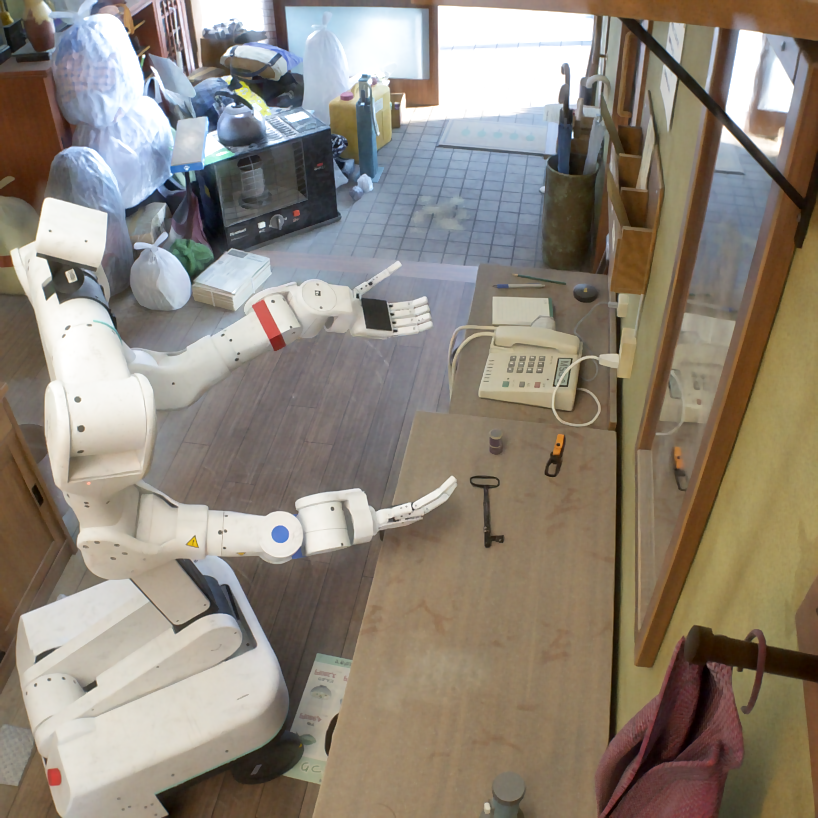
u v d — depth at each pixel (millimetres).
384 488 2681
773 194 598
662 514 1048
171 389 1502
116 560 1307
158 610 1840
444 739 1241
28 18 3109
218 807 1917
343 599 2374
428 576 1469
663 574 919
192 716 1708
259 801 1931
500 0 387
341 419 2917
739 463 732
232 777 1977
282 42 4735
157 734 1674
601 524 1545
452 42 5718
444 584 1456
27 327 3359
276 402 2987
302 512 1408
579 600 1423
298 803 1928
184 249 3445
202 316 3373
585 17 6173
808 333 566
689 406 944
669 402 1092
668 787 511
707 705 531
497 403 1850
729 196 812
